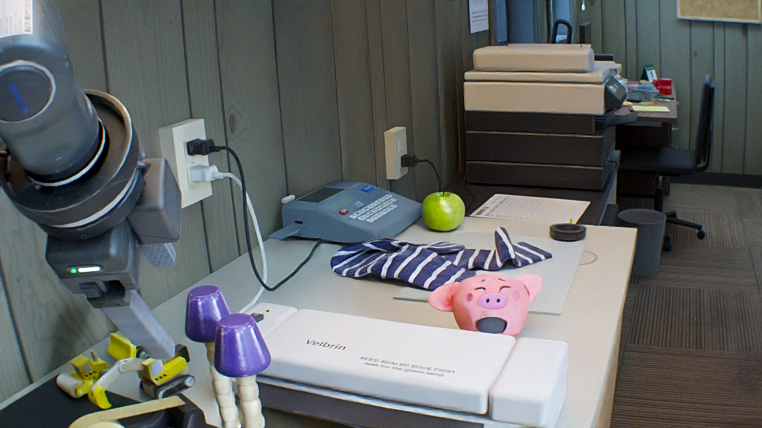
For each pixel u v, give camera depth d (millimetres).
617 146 4341
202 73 1030
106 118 309
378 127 1644
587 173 1954
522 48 1959
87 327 837
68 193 288
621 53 4584
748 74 4242
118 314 355
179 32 970
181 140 956
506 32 3257
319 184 1397
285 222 1213
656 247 3130
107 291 338
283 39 1234
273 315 745
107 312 352
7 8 225
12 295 720
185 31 983
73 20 778
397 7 1703
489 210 1851
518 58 1938
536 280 820
